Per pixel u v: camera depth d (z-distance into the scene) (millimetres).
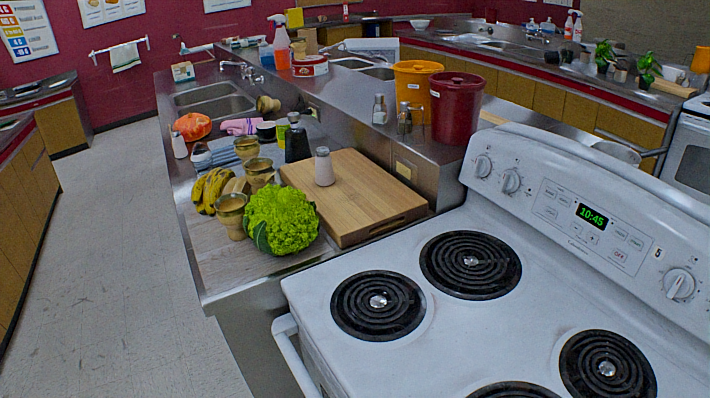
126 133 4485
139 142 4139
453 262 826
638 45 4355
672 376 514
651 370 524
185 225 1018
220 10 4780
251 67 2037
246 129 1538
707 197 1973
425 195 1028
